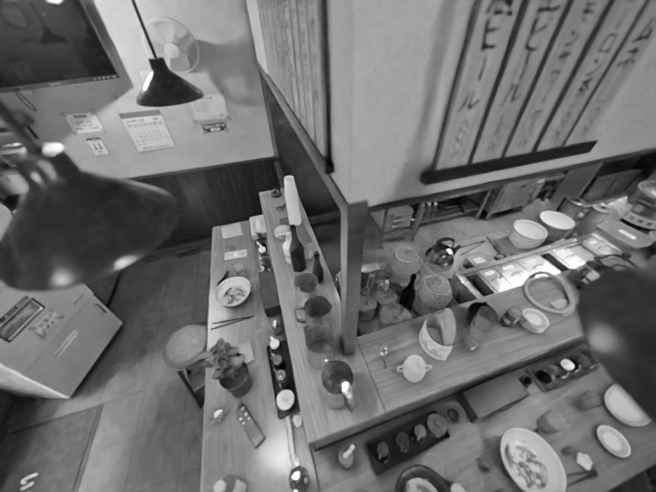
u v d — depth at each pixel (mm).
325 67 533
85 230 368
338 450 1044
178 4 1822
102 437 1762
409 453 1029
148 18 1821
